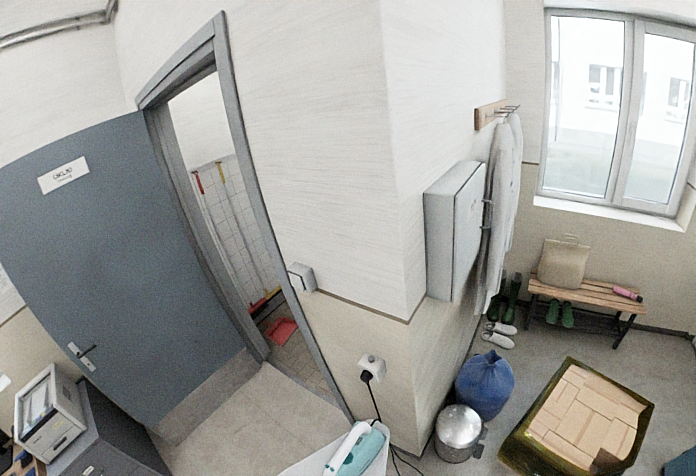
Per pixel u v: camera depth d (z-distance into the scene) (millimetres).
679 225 1364
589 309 1942
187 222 1312
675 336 1565
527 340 1935
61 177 640
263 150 588
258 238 2227
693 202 1198
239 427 1424
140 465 801
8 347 484
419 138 512
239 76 513
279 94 483
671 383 1245
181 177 1234
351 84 402
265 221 706
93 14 673
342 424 1492
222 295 1584
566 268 1699
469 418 1150
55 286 649
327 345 937
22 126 532
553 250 1742
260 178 645
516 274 2152
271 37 423
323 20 363
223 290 1577
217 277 1527
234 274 2046
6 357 458
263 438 1373
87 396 804
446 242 598
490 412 1331
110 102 975
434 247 621
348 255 611
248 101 536
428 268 661
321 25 369
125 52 827
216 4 438
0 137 424
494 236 972
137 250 1033
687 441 850
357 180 493
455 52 622
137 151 952
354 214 539
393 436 1205
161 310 1174
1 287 493
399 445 1262
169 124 1101
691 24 797
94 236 823
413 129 483
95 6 659
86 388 849
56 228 648
